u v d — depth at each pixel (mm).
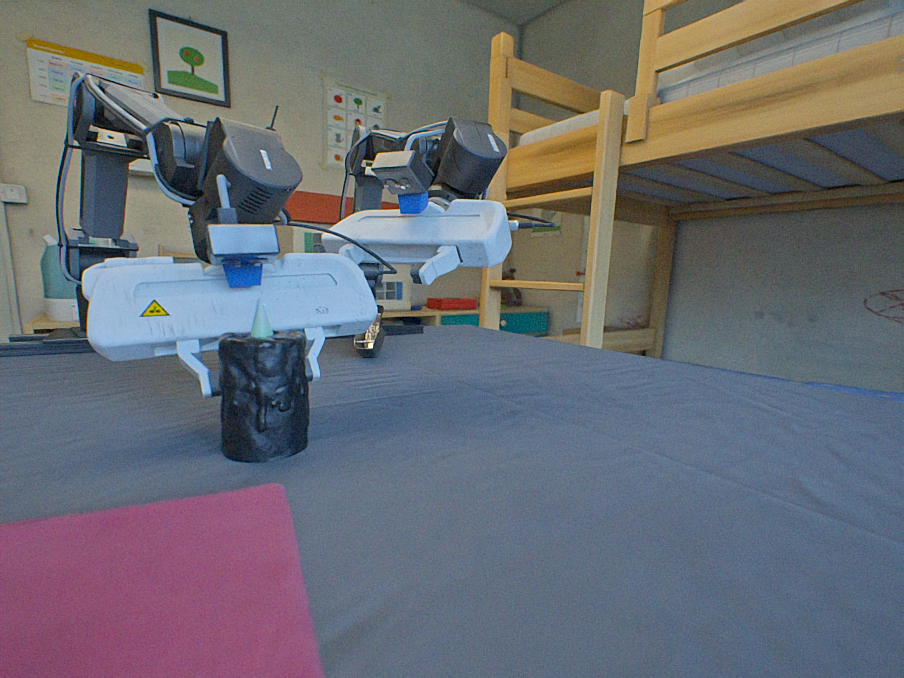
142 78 1600
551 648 162
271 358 302
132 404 433
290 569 192
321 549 216
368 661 154
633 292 2078
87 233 665
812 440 385
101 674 142
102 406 425
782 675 153
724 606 185
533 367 663
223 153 330
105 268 343
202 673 143
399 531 233
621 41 2028
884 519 258
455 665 154
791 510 265
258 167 341
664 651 162
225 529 223
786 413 463
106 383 508
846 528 247
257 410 305
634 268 2064
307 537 225
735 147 835
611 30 2063
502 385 549
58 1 1450
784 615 181
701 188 1490
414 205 459
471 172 473
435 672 151
